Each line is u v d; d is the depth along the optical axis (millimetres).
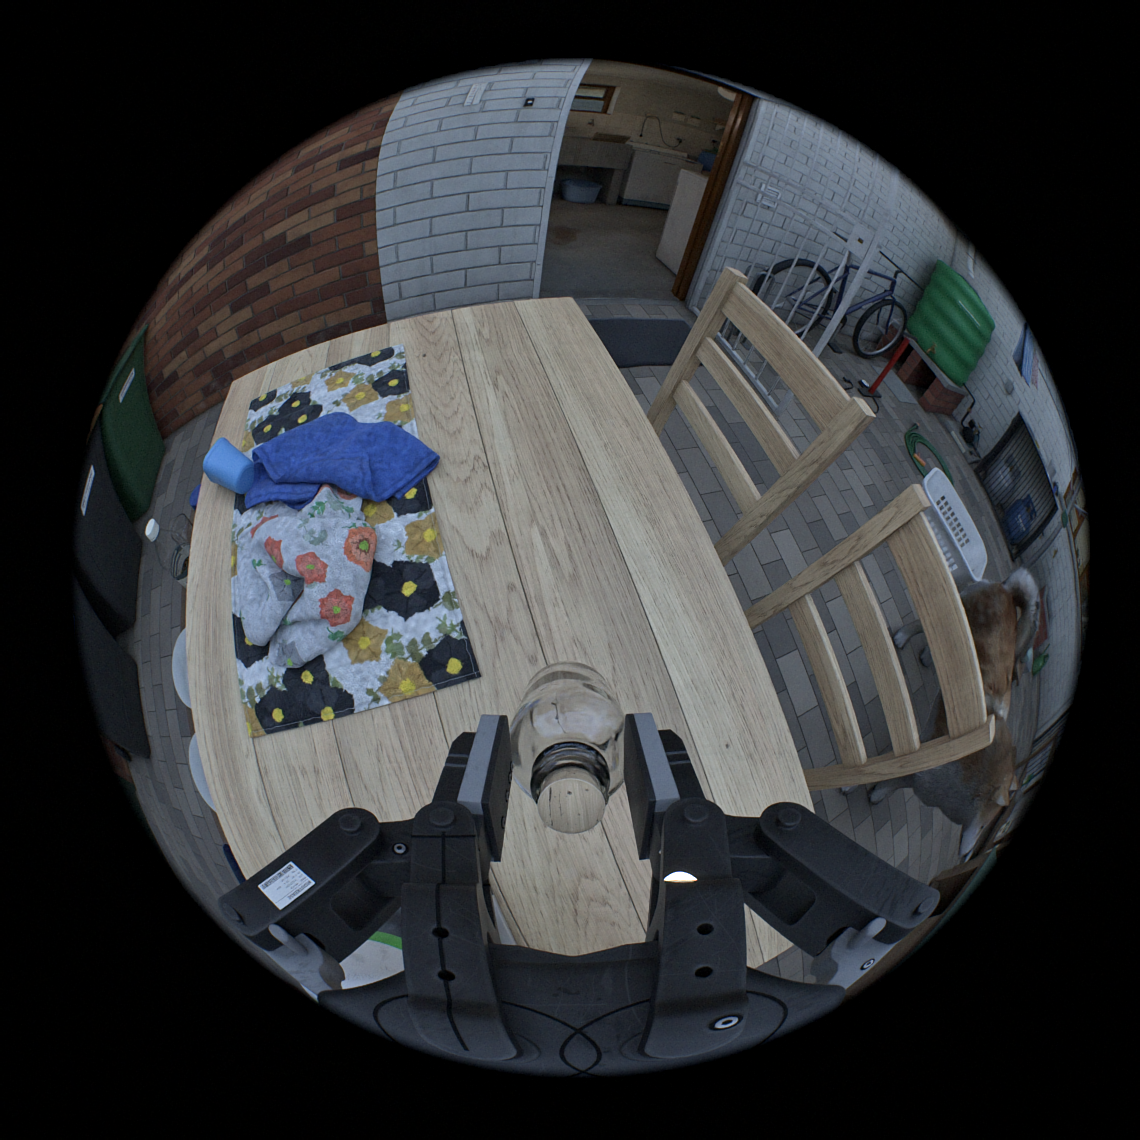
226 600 413
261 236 740
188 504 1175
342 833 59
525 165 1045
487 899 67
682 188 1761
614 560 514
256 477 473
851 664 1293
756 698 464
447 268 1449
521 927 320
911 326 2064
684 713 448
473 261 1462
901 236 1310
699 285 1870
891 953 361
